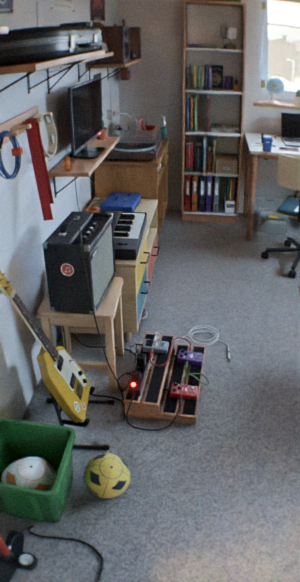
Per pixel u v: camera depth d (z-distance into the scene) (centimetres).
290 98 384.6
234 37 333.0
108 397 222.6
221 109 379.7
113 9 333.7
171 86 378.1
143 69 373.3
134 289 238.3
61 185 252.1
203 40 351.9
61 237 191.9
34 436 176.1
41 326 224.7
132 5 345.3
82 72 271.1
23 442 178.6
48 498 146.1
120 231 251.6
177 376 226.1
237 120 382.5
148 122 396.3
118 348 247.5
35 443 177.8
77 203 279.9
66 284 195.0
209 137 393.2
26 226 206.0
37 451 179.8
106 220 210.9
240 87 368.0
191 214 405.3
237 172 386.2
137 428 205.0
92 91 244.5
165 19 349.0
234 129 364.2
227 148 395.9
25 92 188.7
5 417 190.1
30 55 119.3
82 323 207.3
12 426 175.5
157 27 353.4
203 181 387.8
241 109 357.3
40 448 178.7
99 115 263.3
